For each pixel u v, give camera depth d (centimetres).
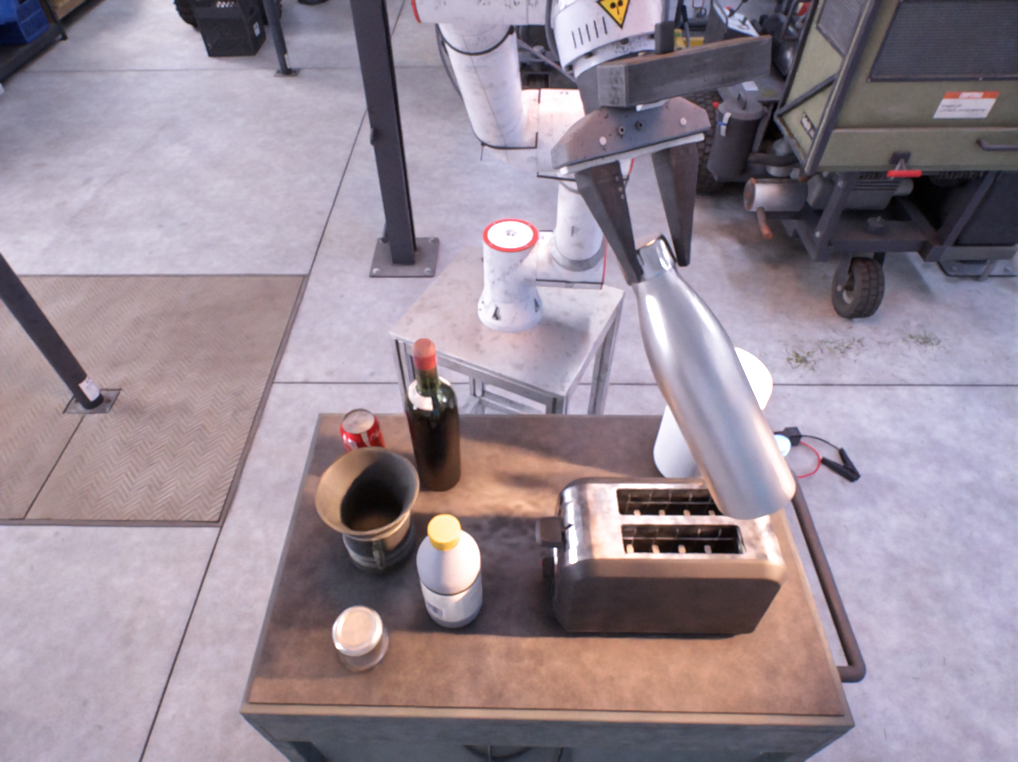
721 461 54.4
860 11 168.2
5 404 223.4
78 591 176.6
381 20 202.2
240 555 183.0
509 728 83.2
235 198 314.1
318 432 112.0
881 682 156.0
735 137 242.2
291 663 84.9
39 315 193.3
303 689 82.7
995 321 242.3
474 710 80.9
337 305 257.2
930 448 203.1
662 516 78.6
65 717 154.7
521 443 108.9
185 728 152.4
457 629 87.5
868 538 182.3
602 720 79.9
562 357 137.5
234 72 420.5
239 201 312.2
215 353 238.5
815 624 87.0
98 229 298.2
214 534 187.8
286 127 364.9
